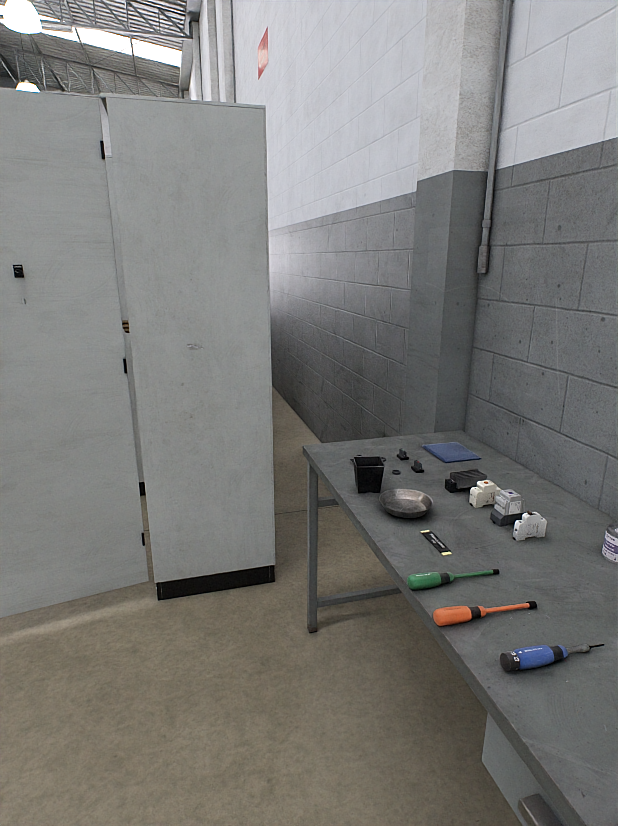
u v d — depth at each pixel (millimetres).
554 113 1614
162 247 2005
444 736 1739
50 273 1906
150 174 1924
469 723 1787
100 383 2082
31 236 1851
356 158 3234
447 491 1613
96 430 2124
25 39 15174
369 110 2985
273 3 4999
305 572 2648
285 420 5140
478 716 1815
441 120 1973
